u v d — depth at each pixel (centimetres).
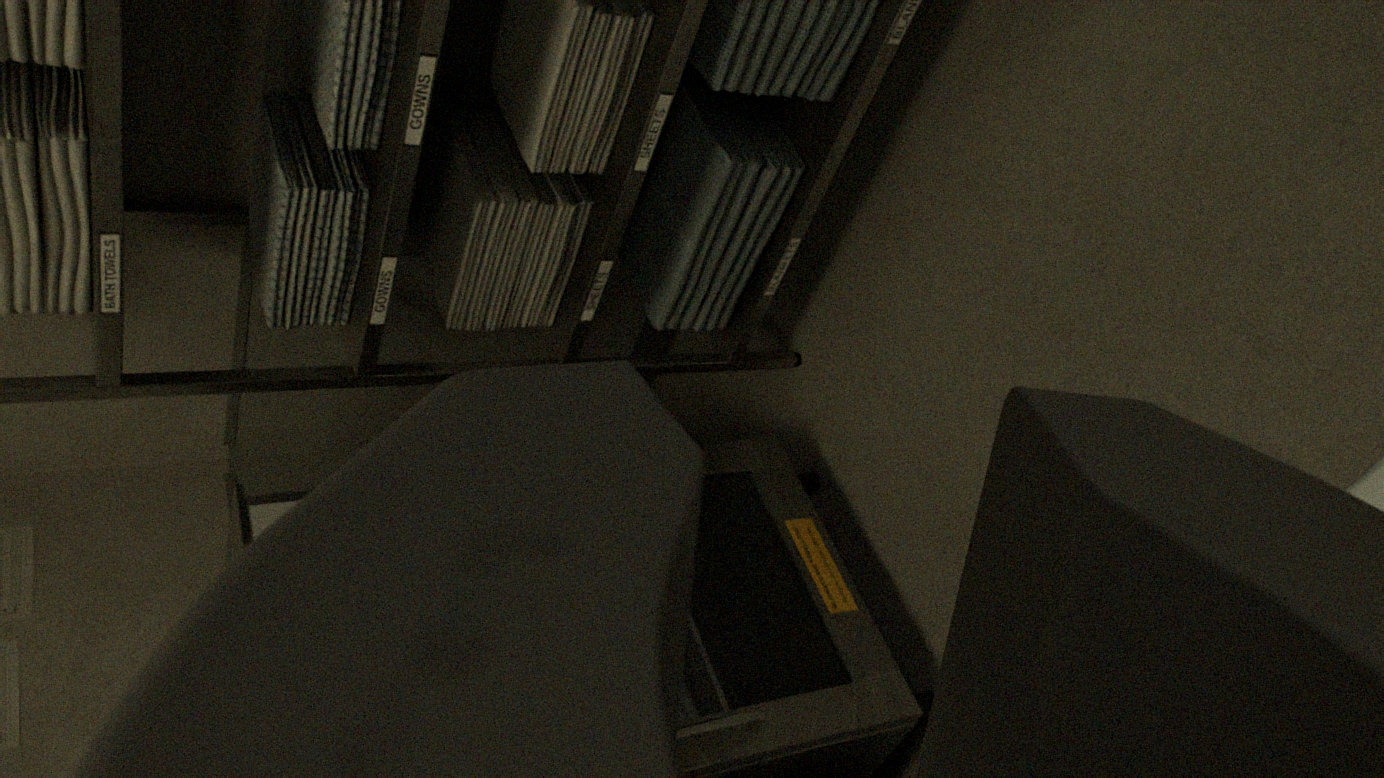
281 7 185.0
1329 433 137.4
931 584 200.1
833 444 224.2
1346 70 134.6
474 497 6.8
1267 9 142.7
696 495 7.2
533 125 175.8
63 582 223.2
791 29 174.1
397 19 153.5
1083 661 8.1
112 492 239.9
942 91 193.4
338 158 173.7
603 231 186.7
